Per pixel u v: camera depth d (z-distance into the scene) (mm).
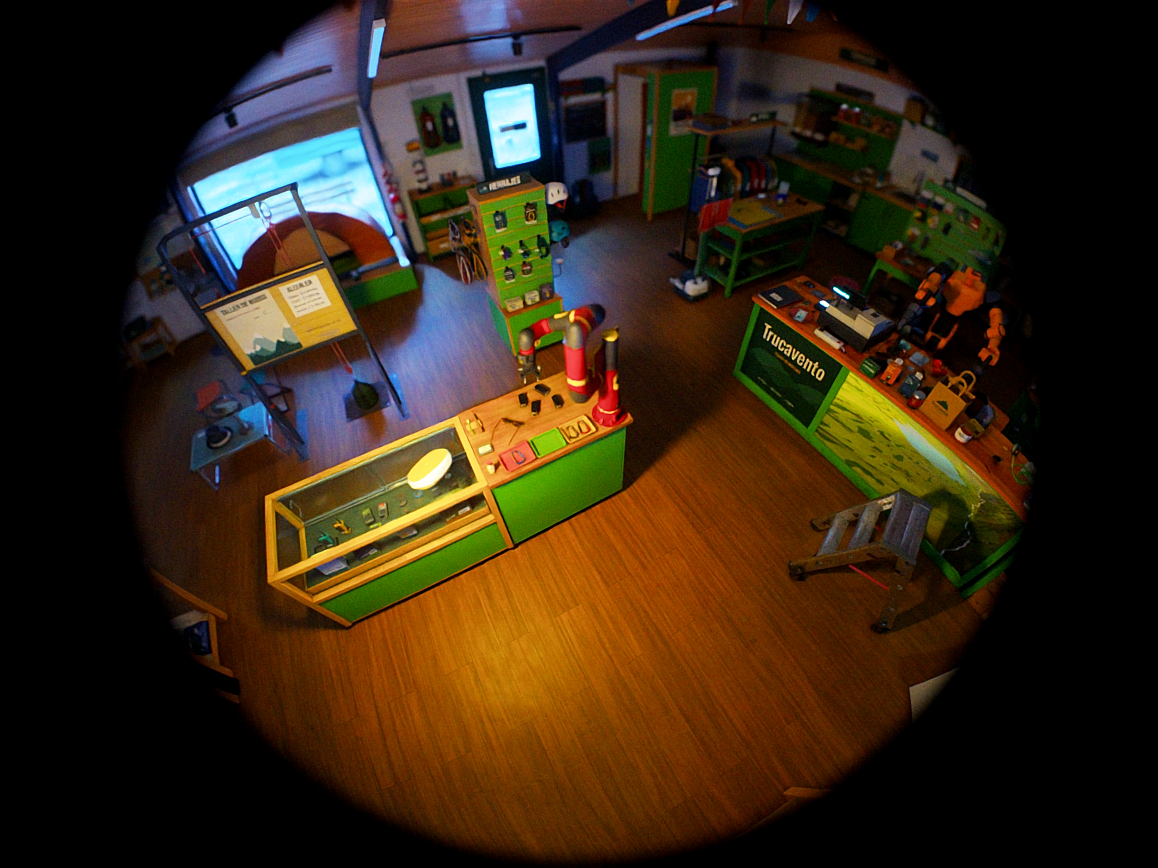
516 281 3696
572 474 2530
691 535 2836
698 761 1944
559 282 5148
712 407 3619
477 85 4774
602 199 6742
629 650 2365
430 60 3695
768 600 2500
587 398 2097
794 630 2362
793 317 2998
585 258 5526
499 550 2724
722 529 2851
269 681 2243
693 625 2437
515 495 2369
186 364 4533
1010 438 2657
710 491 3060
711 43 5346
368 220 4891
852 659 2206
